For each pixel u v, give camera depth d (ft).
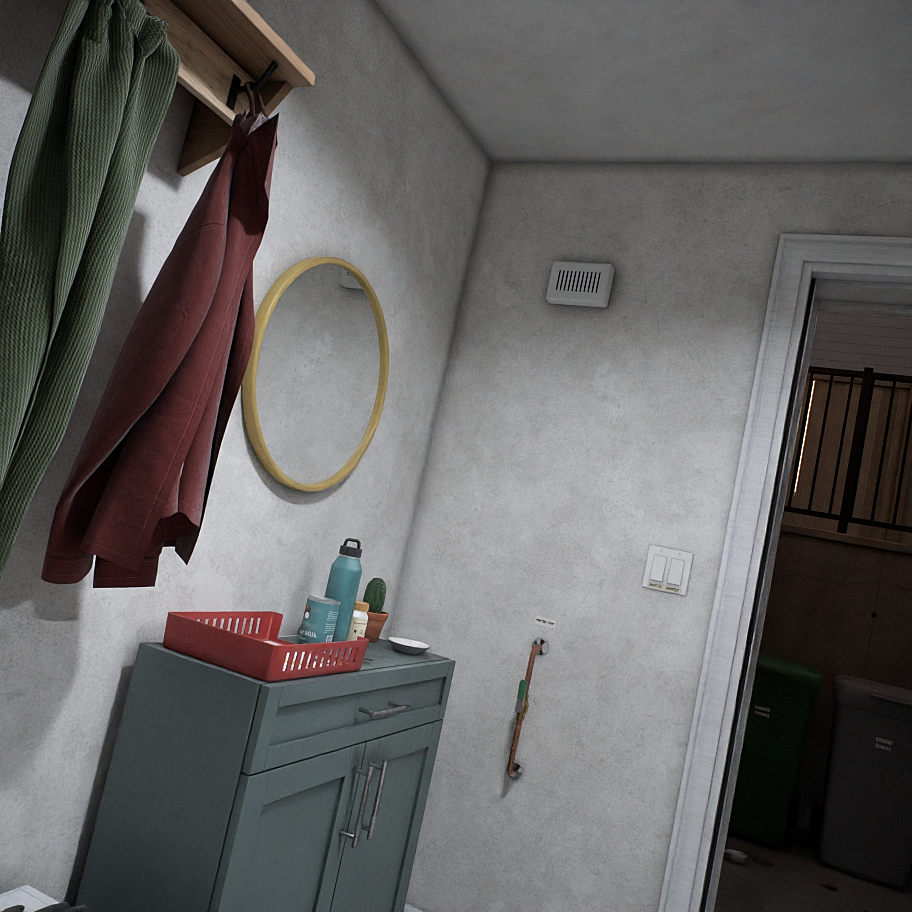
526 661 7.451
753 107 6.582
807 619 15.031
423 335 7.765
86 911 4.284
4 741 4.308
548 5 5.884
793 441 7.520
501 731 7.431
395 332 7.289
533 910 7.049
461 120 7.784
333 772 5.307
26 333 3.288
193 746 4.653
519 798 7.262
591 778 7.046
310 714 4.997
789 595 15.221
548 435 7.742
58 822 4.714
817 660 14.850
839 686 12.837
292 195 5.734
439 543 7.998
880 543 14.728
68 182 3.354
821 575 15.065
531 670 7.221
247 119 4.200
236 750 4.535
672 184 7.681
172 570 5.233
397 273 7.166
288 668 4.758
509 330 8.094
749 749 13.310
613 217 7.861
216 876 4.459
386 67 6.533
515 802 7.270
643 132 7.307
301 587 6.570
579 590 7.369
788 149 7.081
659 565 7.101
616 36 6.066
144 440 3.973
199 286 4.015
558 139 7.751
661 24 5.829
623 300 7.676
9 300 3.271
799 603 15.130
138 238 4.594
